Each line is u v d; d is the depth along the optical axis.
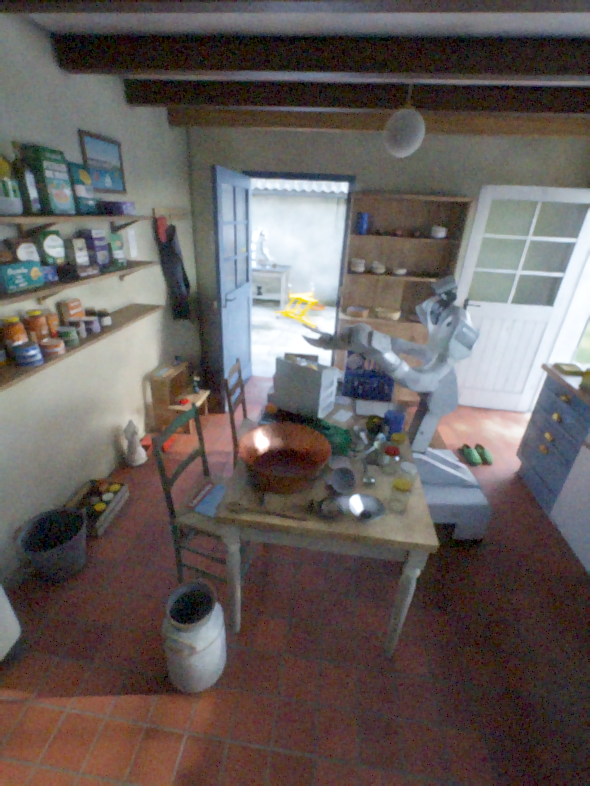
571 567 2.105
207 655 1.401
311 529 1.299
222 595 1.855
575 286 3.268
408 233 3.475
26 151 1.682
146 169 2.752
